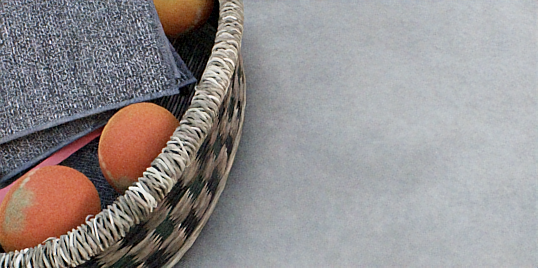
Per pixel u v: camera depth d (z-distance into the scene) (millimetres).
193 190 455
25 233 377
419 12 646
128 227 381
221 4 478
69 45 430
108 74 441
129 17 441
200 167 457
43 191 379
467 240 500
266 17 642
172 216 439
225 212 517
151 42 448
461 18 642
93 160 481
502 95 582
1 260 357
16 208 375
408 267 489
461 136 556
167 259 473
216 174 496
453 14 645
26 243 380
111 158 419
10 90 421
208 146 456
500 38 626
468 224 508
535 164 539
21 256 360
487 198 521
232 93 492
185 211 455
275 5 653
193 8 515
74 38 431
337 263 491
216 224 511
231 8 470
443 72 598
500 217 511
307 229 508
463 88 587
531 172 535
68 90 434
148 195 384
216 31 611
